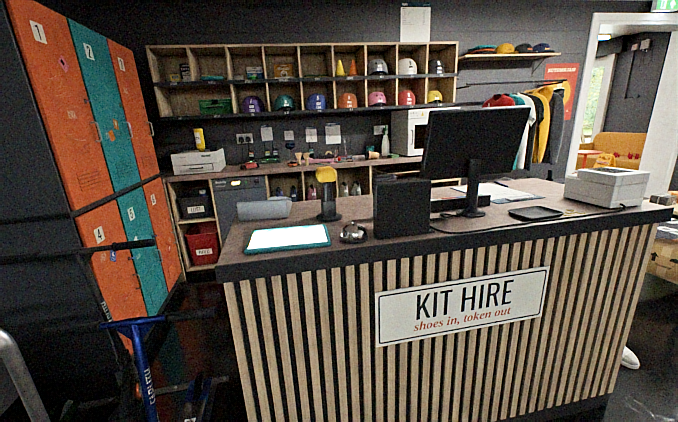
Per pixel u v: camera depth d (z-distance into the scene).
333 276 0.908
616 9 3.323
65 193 1.444
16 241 1.327
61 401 1.410
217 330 2.018
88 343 1.515
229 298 0.864
